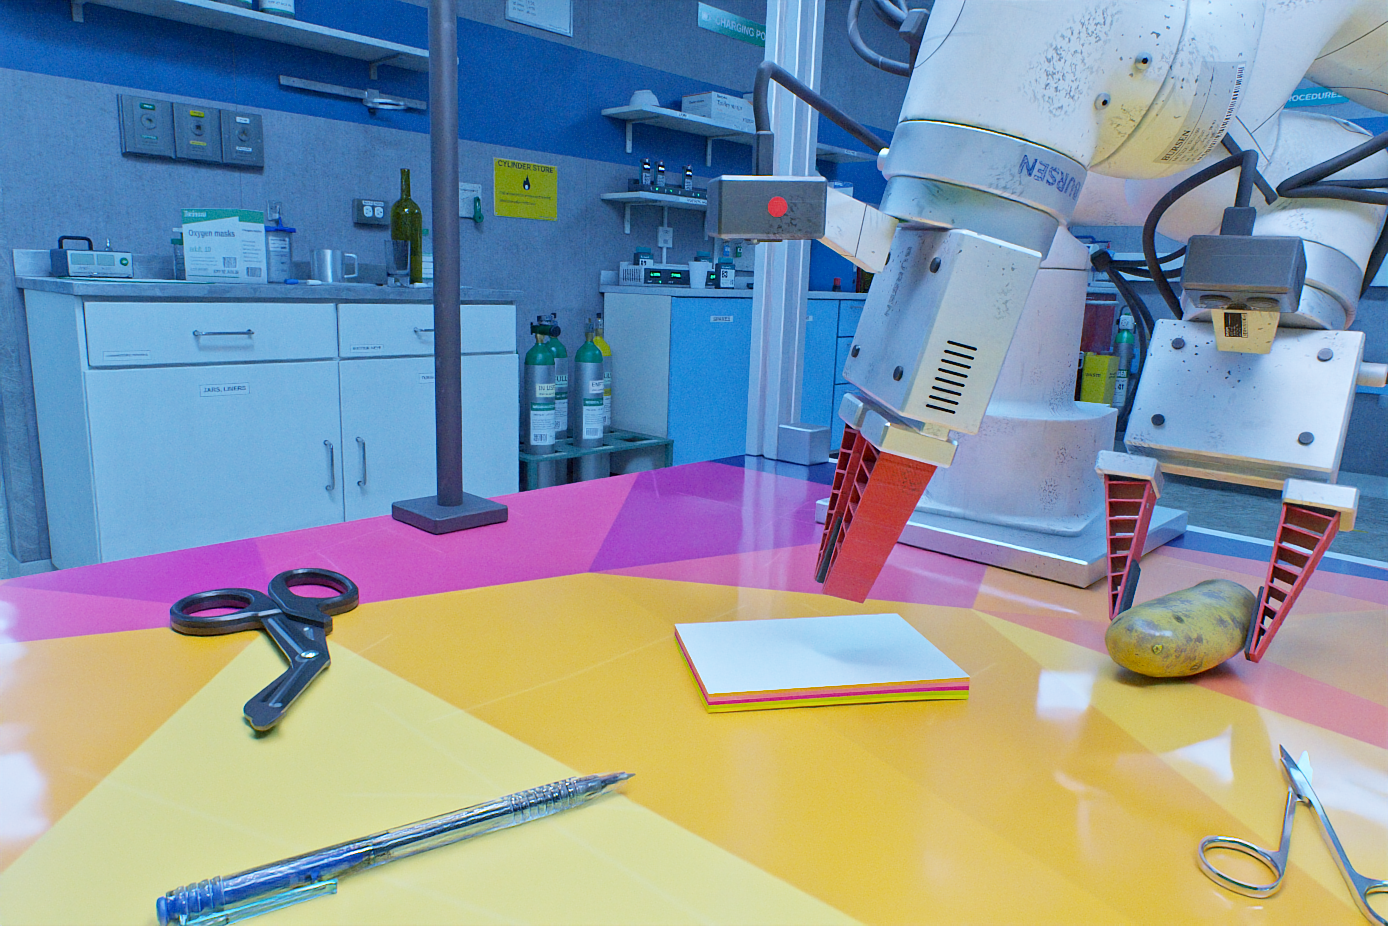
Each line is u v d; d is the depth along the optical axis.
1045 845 0.295
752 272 4.582
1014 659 0.443
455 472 0.645
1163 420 0.462
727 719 0.372
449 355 0.628
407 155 3.165
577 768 0.331
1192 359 0.467
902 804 0.315
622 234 3.926
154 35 2.567
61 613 0.459
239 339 2.335
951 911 0.262
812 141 0.887
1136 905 0.267
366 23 2.990
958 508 0.644
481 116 3.348
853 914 0.259
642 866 0.277
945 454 0.369
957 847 0.292
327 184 2.982
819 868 0.279
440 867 0.273
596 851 0.283
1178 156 0.354
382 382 2.638
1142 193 0.476
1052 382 0.630
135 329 2.162
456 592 0.509
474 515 0.637
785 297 0.895
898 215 0.362
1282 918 0.264
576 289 3.793
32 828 0.285
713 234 0.369
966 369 0.348
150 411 2.213
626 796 0.314
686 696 0.391
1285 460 0.428
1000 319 0.344
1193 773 0.343
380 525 0.638
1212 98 0.338
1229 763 0.351
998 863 0.284
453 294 0.621
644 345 3.723
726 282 3.935
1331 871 0.286
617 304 3.805
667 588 0.528
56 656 0.409
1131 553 0.454
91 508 2.192
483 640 0.444
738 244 4.452
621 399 3.857
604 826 0.296
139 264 2.616
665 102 3.984
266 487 2.445
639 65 3.846
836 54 4.790
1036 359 0.625
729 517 0.693
